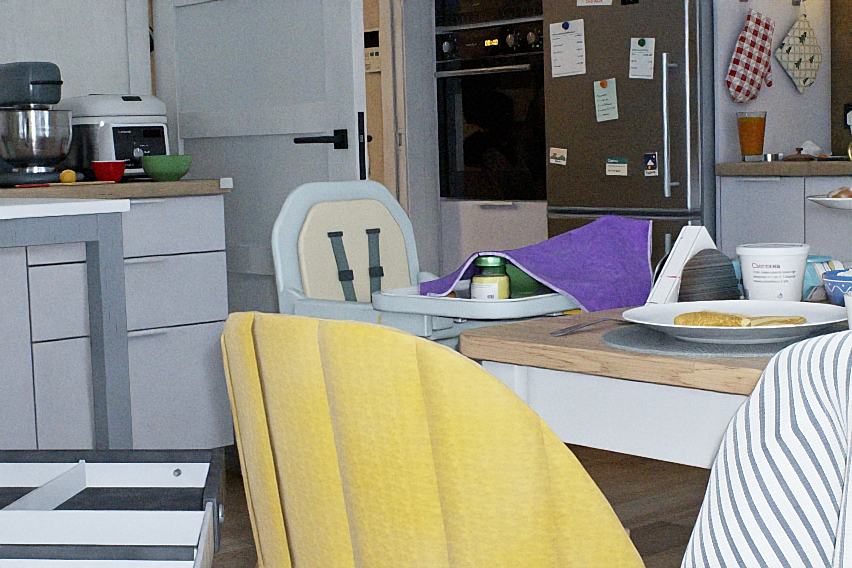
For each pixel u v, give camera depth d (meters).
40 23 4.387
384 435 1.190
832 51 4.760
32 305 3.797
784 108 4.623
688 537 3.642
